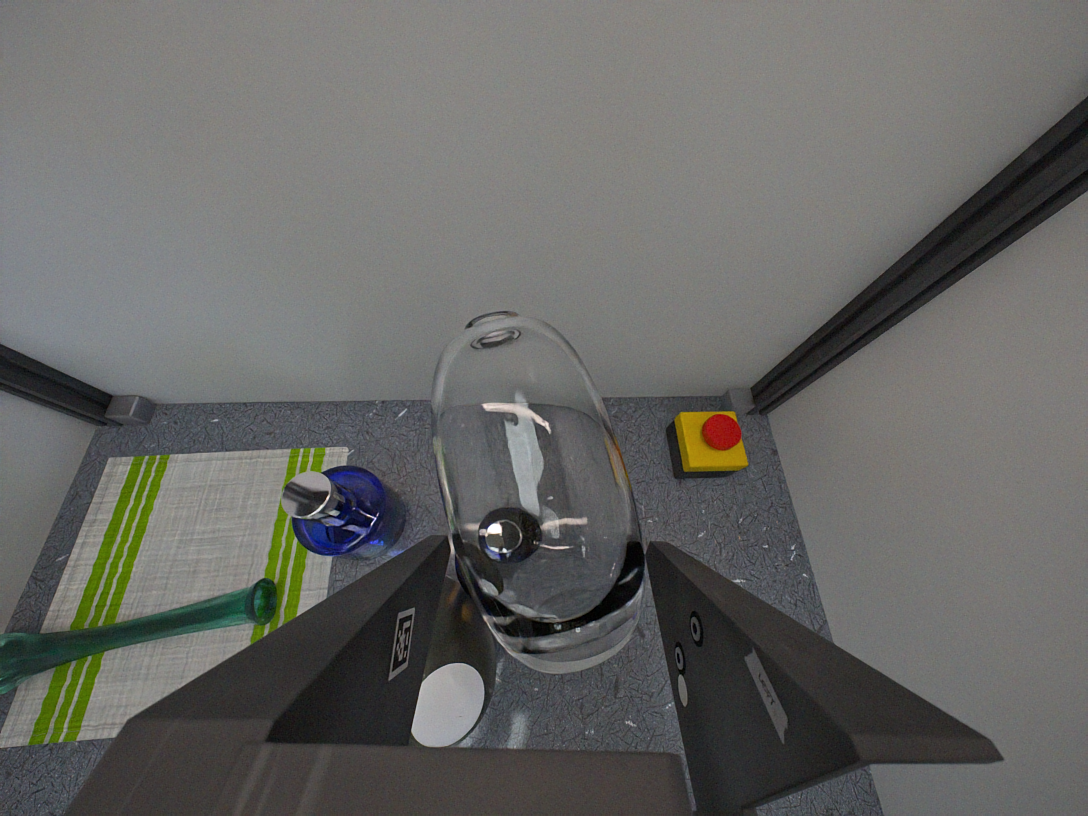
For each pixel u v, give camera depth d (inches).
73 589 15.98
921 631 12.94
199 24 6.64
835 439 16.35
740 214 10.58
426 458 18.98
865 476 14.95
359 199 9.73
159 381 17.44
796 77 7.70
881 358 14.21
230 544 16.95
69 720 14.30
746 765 2.98
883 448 14.19
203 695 2.19
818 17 6.88
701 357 17.40
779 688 2.61
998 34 7.20
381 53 7.10
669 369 18.29
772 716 2.65
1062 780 9.59
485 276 12.32
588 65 7.39
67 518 17.09
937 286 11.87
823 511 17.06
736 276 12.77
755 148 8.95
